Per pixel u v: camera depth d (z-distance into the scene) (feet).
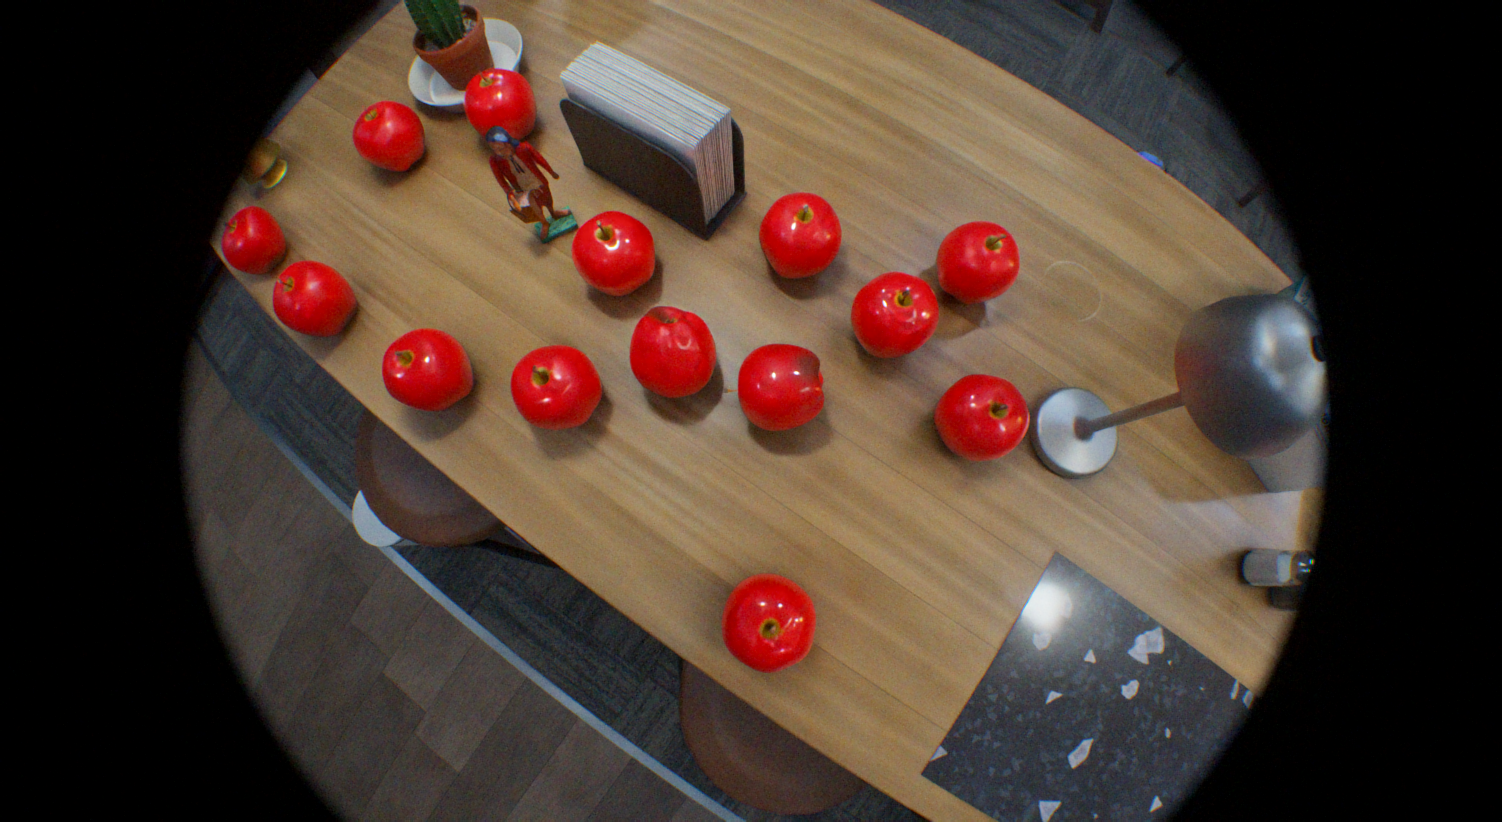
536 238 1.754
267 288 1.728
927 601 1.520
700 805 4.058
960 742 1.433
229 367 4.820
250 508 4.520
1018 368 1.664
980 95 1.888
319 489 4.567
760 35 1.941
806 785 2.172
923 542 1.554
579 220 1.767
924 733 1.443
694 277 1.724
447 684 4.235
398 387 1.402
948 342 1.680
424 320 1.695
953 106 1.874
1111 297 1.718
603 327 1.688
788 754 2.200
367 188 1.808
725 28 1.950
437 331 1.477
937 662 1.484
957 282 1.539
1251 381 0.807
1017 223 1.772
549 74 1.905
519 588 4.409
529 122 1.732
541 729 4.172
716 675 1.478
